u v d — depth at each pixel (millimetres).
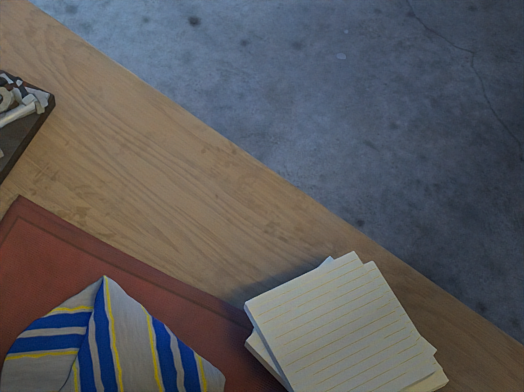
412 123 1669
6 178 576
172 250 544
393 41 1798
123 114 609
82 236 547
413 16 1842
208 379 477
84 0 1869
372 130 1658
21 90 599
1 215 559
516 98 1707
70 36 654
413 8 1856
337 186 1581
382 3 1865
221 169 581
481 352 504
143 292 524
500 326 1418
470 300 1446
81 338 504
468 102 1701
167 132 600
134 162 584
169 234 551
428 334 511
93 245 543
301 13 1846
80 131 600
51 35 655
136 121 605
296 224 555
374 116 1679
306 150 1630
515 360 501
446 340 509
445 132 1656
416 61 1765
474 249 1504
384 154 1625
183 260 540
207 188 572
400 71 1749
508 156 1623
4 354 501
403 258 1492
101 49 1783
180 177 577
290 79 1735
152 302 520
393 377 453
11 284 527
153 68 1752
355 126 1664
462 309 520
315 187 1580
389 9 1854
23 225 552
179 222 556
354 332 469
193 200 566
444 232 1524
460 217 1542
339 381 451
